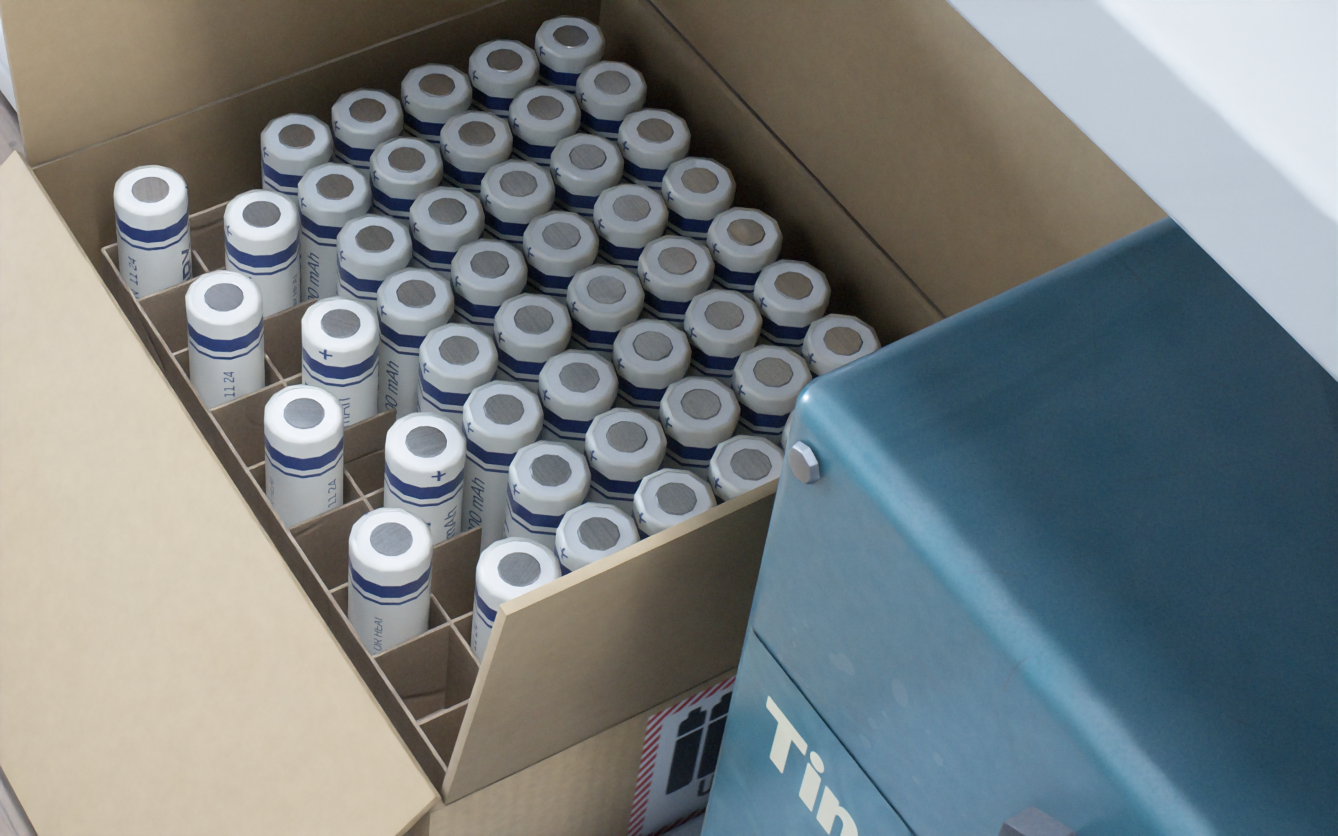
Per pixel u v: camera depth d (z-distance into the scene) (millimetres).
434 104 760
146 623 649
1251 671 387
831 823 470
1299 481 415
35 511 684
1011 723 399
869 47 703
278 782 609
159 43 738
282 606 625
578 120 760
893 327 725
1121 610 395
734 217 729
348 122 754
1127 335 438
